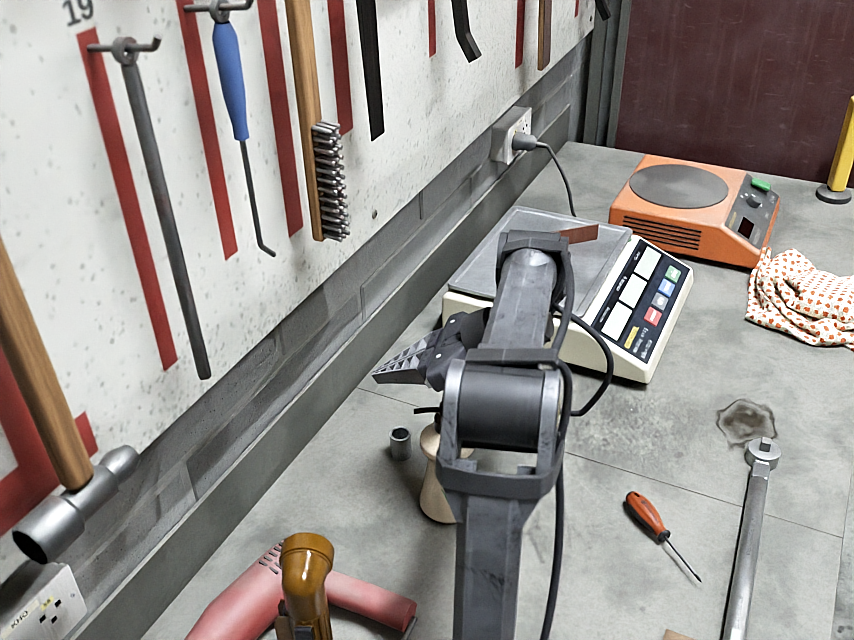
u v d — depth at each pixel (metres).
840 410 1.235
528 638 0.946
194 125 0.752
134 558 0.928
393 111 1.082
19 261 0.619
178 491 0.972
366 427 1.231
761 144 1.884
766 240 1.564
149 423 0.796
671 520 1.077
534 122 1.801
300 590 0.775
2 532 0.667
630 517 1.083
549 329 0.924
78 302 0.680
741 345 1.365
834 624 1.928
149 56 0.684
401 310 1.387
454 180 1.478
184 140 0.745
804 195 1.771
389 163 1.107
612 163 1.917
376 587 0.954
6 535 0.671
